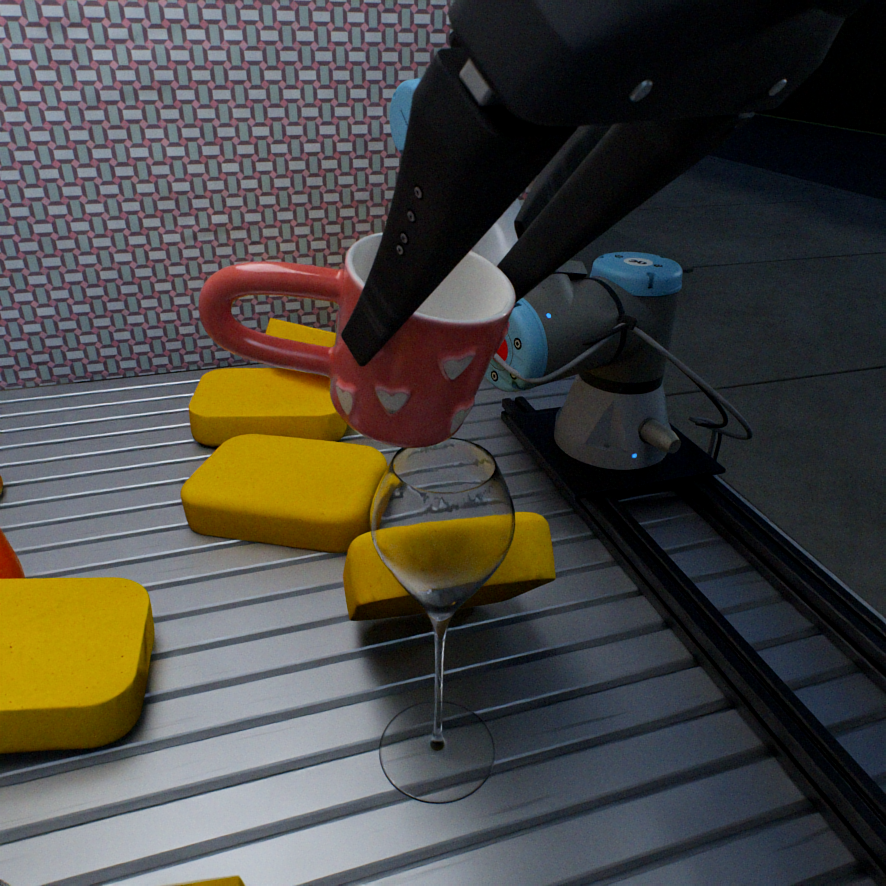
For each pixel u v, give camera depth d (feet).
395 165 3.265
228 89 2.918
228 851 1.443
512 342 2.092
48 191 2.900
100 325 3.213
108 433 2.897
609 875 1.449
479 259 1.036
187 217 3.106
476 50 0.510
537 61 0.485
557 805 1.542
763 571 2.193
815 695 1.811
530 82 0.493
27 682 1.580
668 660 1.904
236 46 2.854
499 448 2.848
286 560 2.236
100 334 3.232
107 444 2.820
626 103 0.557
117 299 3.182
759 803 1.554
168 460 2.726
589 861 1.439
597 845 1.468
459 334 0.894
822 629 1.992
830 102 41.192
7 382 3.210
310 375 3.056
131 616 1.800
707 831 1.498
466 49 0.520
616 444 2.495
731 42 0.565
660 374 2.442
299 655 1.896
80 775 1.582
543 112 0.510
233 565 2.206
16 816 1.497
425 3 2.983
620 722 1.731
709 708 1.793
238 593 2.098
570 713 1.751
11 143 2.784
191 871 1.407
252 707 1.749
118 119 2.853
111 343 3.266
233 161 3.054
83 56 2.719
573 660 1.899
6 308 3.062
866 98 38.957
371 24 2.960
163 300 3.244
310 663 1.891
